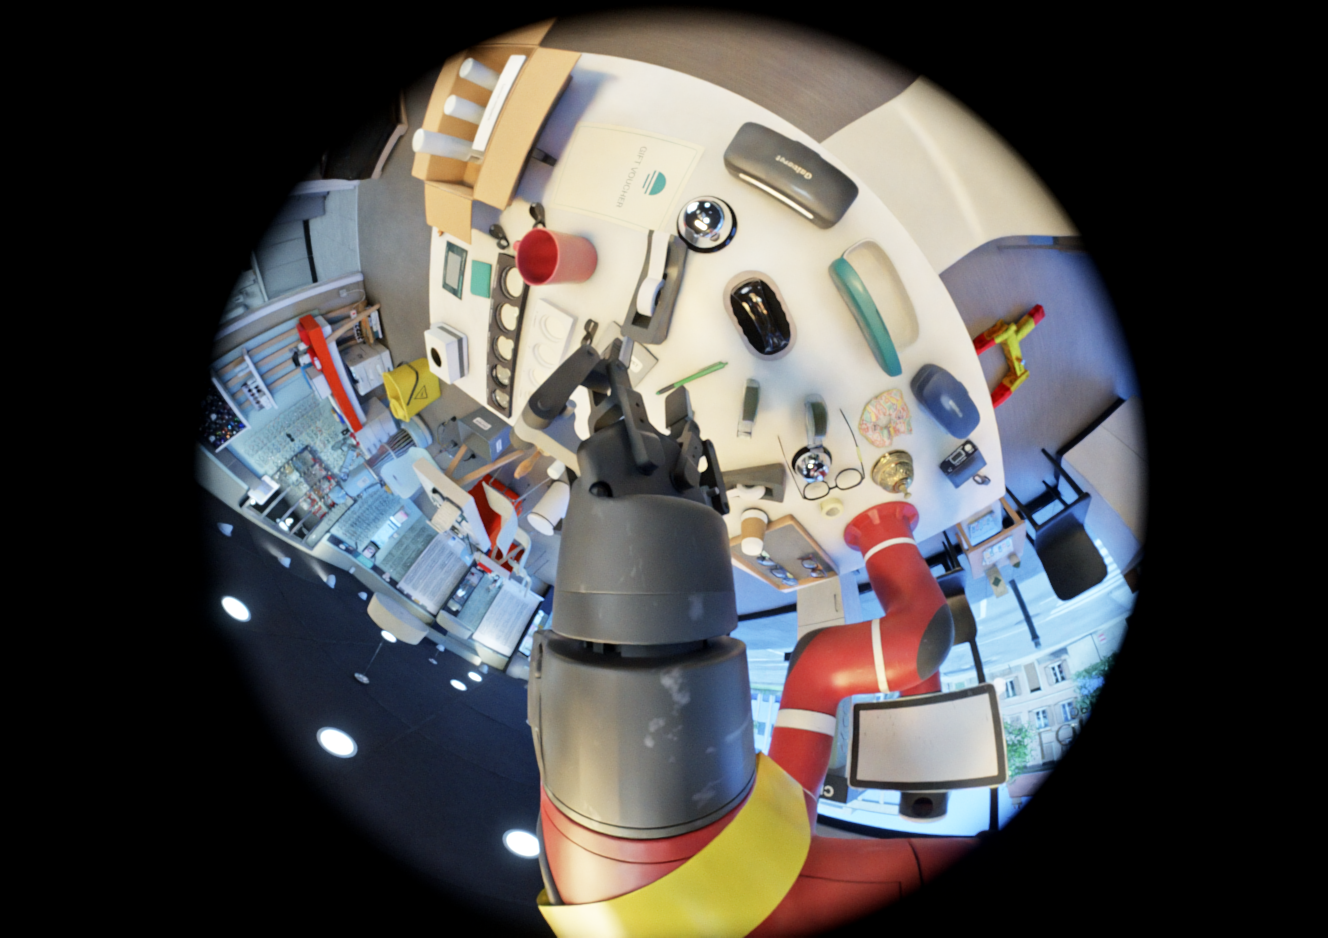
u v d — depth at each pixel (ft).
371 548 7.810
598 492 0.270
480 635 11.994
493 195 0.477
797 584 2.246
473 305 1.136
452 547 12.602
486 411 5.051
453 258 0.873
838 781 1.771
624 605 0.189
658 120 0.356
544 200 0.659
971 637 2.353
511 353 1.305
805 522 1.746
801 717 0.786
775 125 0.297
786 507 1.695
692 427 0.517
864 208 0.437
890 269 0.545
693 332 1.065
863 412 1.046
